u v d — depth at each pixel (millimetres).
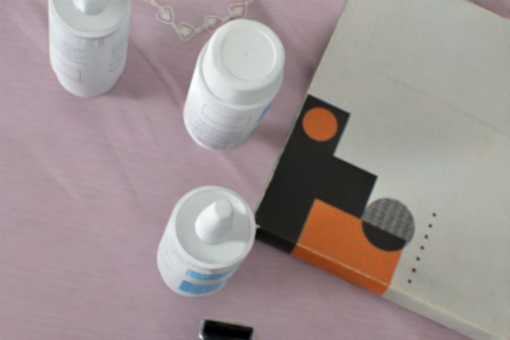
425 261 439
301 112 449
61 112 447
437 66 467
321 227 435
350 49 462
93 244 432
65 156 442
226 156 455
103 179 442
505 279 442
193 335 429
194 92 391
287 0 481
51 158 441
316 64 475
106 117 450
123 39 405
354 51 462
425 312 437
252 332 418
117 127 450
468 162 456
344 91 456
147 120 453
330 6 484
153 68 460
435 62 468
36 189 435
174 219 370
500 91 469
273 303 439
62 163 441
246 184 453
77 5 385
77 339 420
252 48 367
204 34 469
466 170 454
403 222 442
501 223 450
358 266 433
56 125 445
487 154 459
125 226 437
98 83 430
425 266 438
